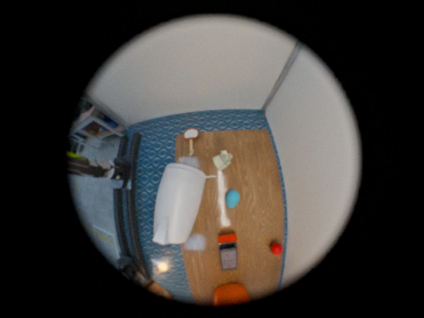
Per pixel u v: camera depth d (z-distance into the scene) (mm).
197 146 458
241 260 307
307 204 252
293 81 241
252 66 265
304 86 204
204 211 379
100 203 1037
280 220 356
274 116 429
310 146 245
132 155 402
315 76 147
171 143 465
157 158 444
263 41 162
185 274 282
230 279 272
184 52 204
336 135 143
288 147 363
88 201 1020
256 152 447
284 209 370
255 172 421
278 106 379
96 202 1034
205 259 313
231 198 339
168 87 335
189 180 253
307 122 240
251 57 228
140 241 325
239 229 354
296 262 213
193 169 273
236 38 166
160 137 476
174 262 303
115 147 1332
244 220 365
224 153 445
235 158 440
